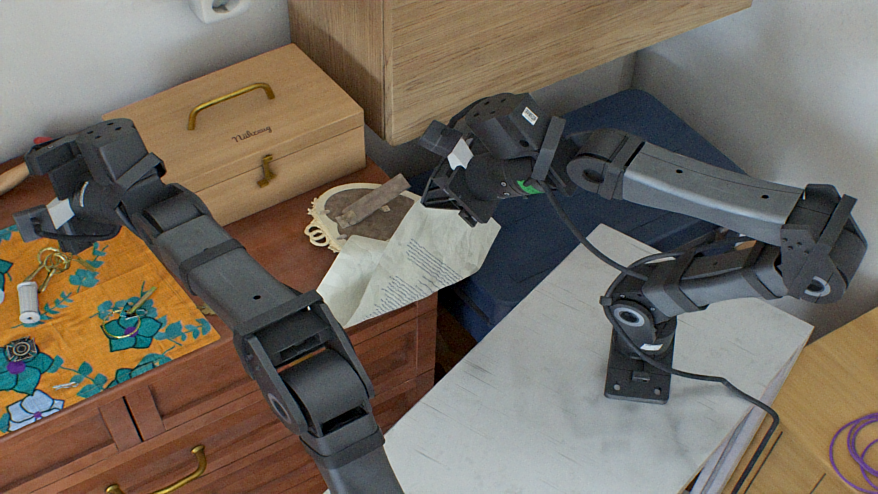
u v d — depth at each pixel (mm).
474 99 1818
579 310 1699
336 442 1222
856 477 1918
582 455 1567
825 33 1976
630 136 1388
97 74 1741
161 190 1346
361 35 1679
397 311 1808
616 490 1539
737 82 2239
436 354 2319
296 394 1180
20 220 1366
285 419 1209
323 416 1191
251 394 1763
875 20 1866
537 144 1402
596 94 2488
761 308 1707
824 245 1286
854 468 1928
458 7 1632
